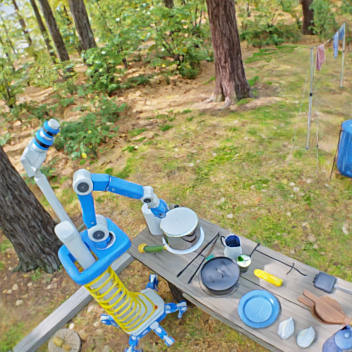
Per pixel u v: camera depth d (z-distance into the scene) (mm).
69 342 1719
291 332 1136
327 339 1023
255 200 3046
